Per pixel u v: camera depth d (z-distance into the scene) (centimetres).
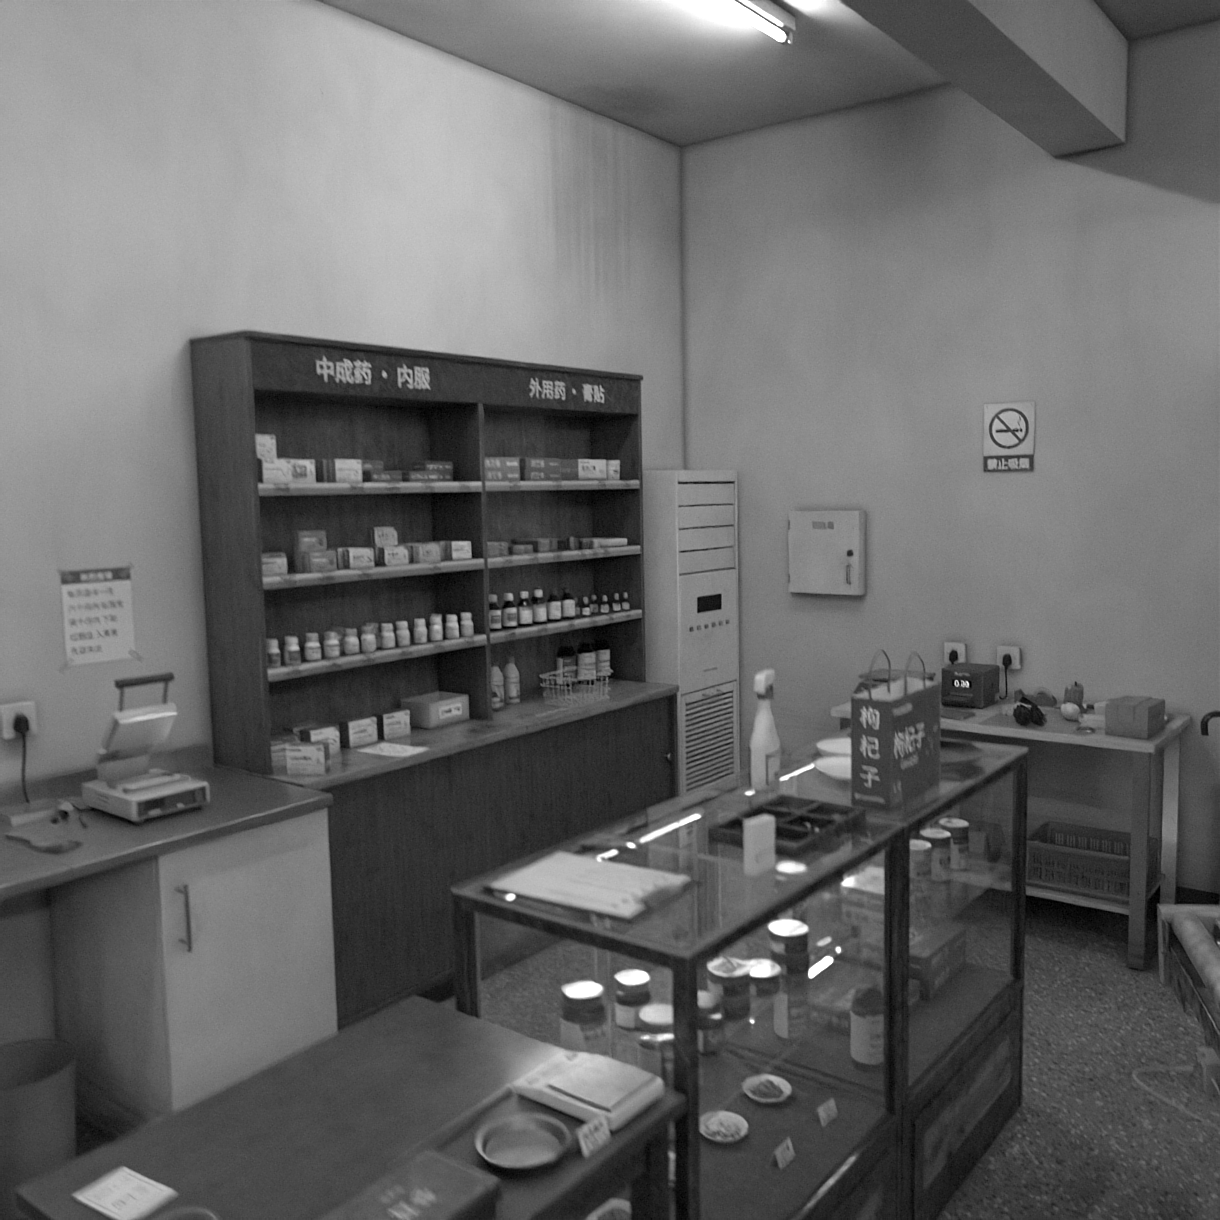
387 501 397.9
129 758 304.1
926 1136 251.8
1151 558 424.9
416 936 362.7
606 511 484.4
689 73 437.3
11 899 300.9
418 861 361.8
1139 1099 308.3
